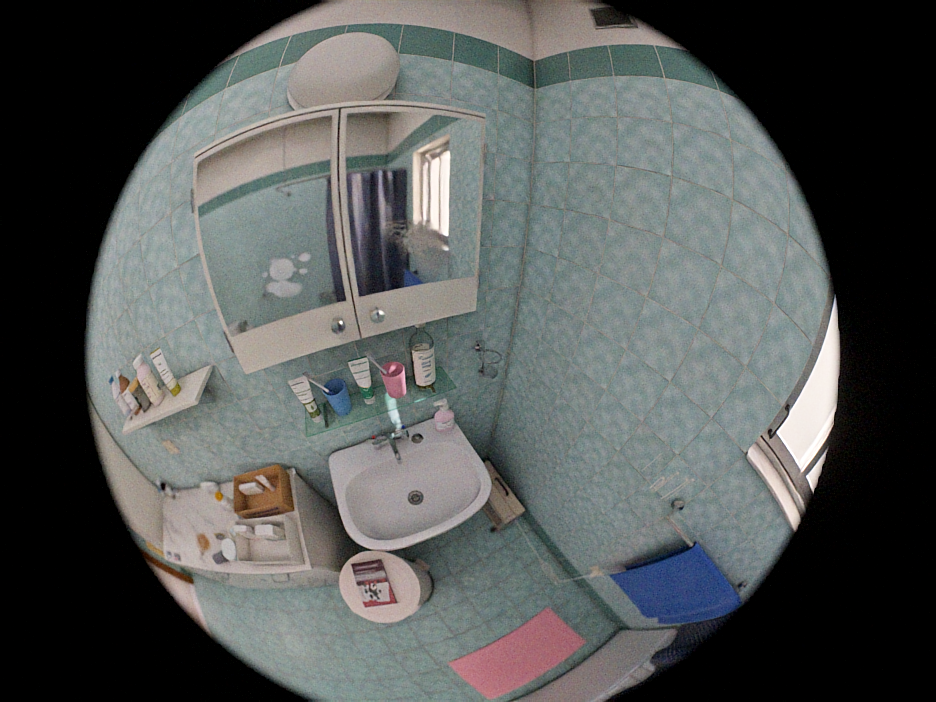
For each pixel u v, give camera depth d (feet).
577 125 1.199
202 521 1.134
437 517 2.426
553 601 2.519
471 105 1.240
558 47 0.630
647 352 1.500
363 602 1.488
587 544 2.476
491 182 1.808
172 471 1.130
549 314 2.423
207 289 1.030
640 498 1.665
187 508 1.104
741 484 0.624
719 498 0.808
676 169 0.742
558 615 2.213
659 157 0.802
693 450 1.148
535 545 3.651
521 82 1.160
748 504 0.477
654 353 1.442
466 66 0.924
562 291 2.168
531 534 3.870
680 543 1.076
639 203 1.150
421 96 1.047
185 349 1.051
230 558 0.912
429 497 2.659
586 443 2.335
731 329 0.796
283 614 1.463
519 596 2.729
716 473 0.899
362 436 2.772
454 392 3.185
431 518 2.413
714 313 0.904
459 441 2.902
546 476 3.187
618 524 1.938
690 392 1.179
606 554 2.103
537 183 1.914
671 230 1.017
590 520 2.398
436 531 1.949
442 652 1.659
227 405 1.553
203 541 0.898
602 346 1.913
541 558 3.388
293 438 2.216
